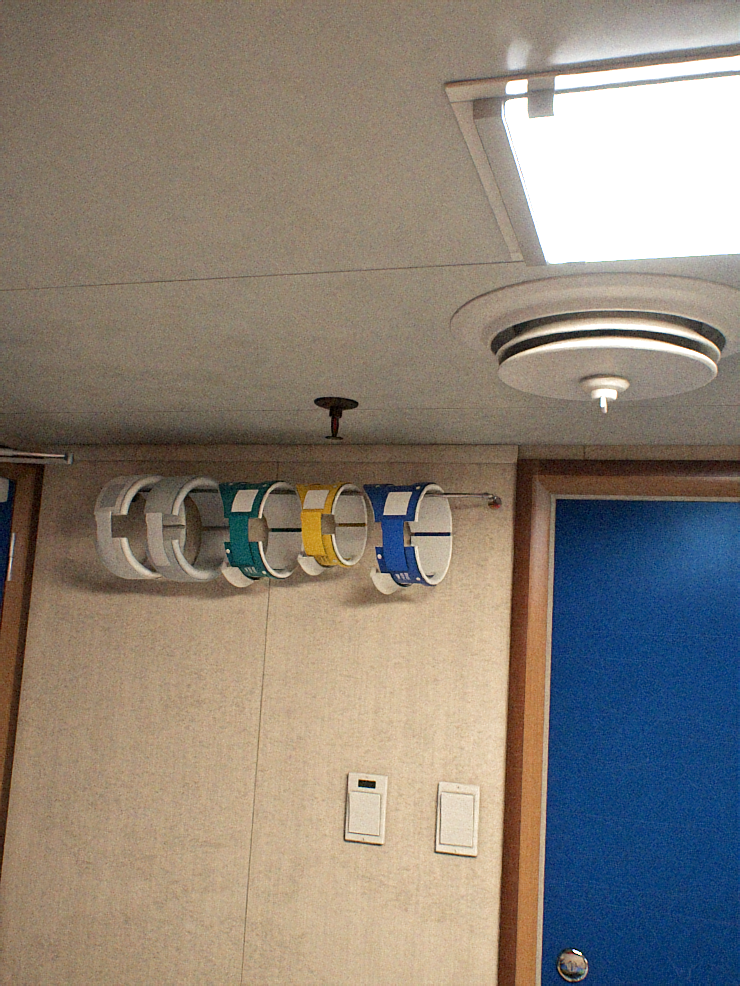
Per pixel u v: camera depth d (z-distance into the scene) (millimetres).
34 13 569
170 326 1176
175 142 715
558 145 654
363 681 1809
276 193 791
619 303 954
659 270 908
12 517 2024
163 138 710
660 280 919
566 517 1754
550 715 1710
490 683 1739
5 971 1935
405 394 1451
